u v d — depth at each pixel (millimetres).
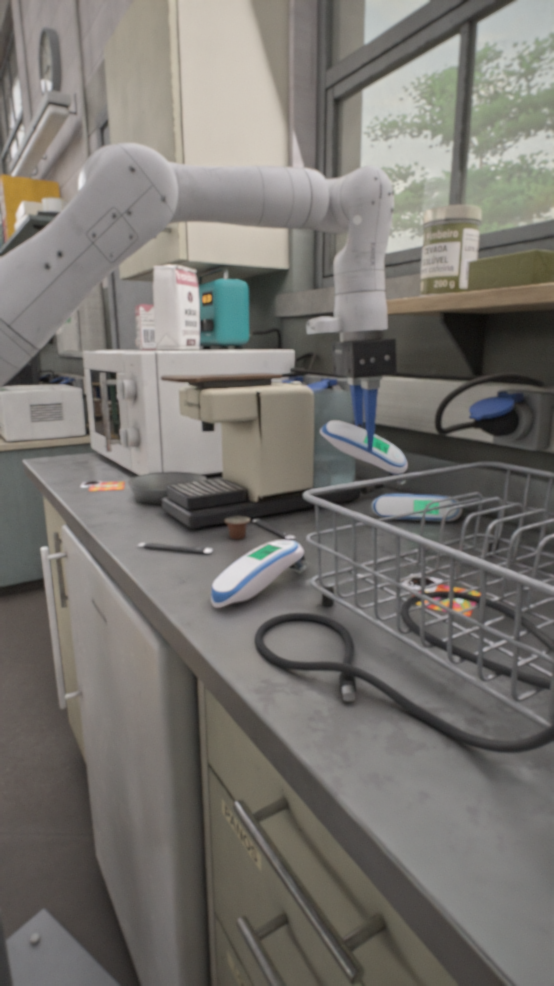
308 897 414
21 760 1651
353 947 384
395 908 318
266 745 433
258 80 1217
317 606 617
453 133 991
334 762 385
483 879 300
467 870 306
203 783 695
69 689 1562
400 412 1036
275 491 927
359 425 871
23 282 572
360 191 713
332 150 1259
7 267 571
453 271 833
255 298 1507
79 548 967
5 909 1213
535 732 415
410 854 315
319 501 573
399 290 1036
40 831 1409
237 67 1187
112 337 2610
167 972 826
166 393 1118
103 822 1133
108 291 2565
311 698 456
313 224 729
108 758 991
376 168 718
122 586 742
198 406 870
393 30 1062
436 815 342
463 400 911
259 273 1438
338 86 1212
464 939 273
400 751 396
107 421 1202
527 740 354
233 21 1163
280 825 524
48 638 2344
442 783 367
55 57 2727
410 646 494
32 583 2803
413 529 876
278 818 525
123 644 778
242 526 825
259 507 917
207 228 1227
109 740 960
